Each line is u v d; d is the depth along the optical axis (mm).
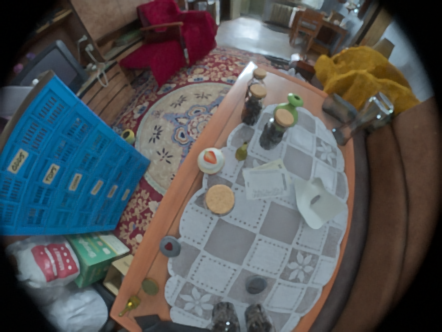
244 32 1969
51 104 196
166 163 884
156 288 217
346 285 267
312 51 1806
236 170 333
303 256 247
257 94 271
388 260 160
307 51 1763
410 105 209
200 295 220
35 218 197
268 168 333
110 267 460
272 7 1986
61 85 199
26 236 320
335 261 228
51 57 320
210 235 279
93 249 440
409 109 204
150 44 974
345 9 928
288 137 369
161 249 257
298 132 376
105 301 363
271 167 334
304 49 1793
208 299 216
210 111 1048
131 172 719
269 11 2199
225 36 1821
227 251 265
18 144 125
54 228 277
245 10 2930
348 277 280
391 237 192
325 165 334
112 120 1061
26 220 160
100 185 512
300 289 212
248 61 1392
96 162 459
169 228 285
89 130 372
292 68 1210
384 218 259
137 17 770
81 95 639
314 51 1825
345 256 323
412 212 143
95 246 470
